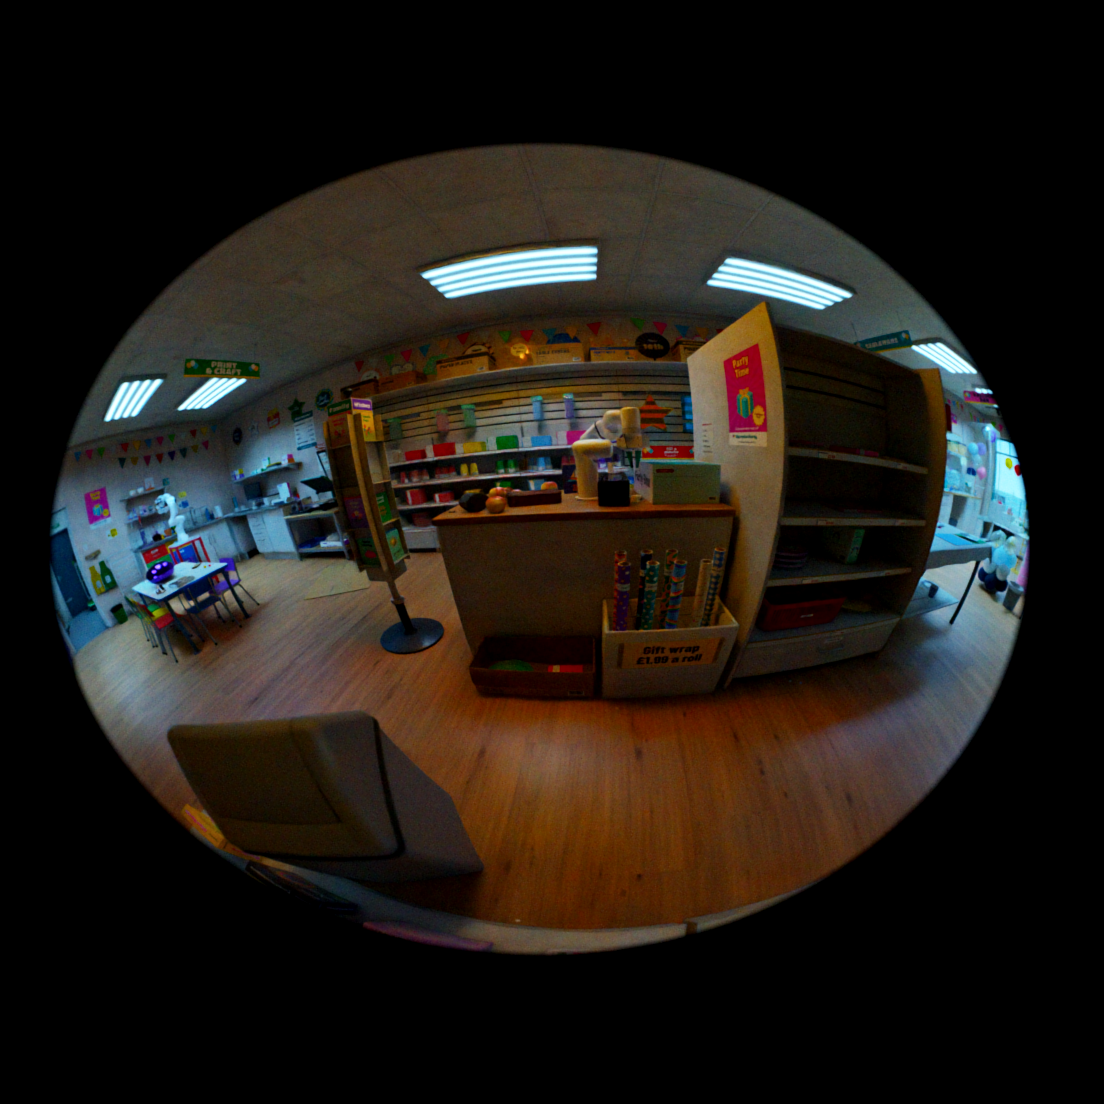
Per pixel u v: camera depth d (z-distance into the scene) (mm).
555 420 2950
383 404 3046
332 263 923
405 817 347
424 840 331
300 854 157
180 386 1533
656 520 1140
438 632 1788
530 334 2520
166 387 1349
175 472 2633
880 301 709
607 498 1217
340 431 1196
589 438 1535
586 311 2386
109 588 1477
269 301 1055
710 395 1158
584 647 1428
